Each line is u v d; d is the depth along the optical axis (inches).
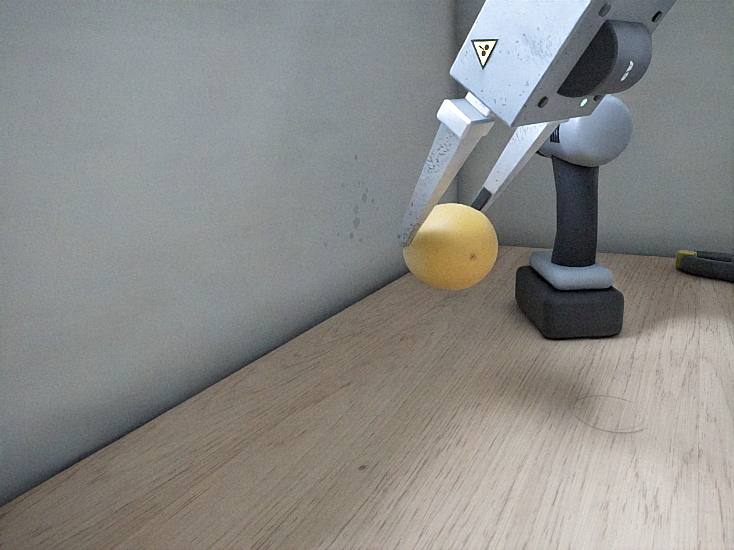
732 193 29.44
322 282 24.38
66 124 13.83
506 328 21.73
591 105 13.16
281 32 20.44
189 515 12.08
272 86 20.31
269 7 19.76
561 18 10.00
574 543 10.76
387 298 26.10
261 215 20.47
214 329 18.95
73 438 14.82
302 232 22.75
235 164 19.06
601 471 12.86
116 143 15.07
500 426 14.93
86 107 14.24
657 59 29.59
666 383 16.80
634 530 11.02
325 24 22.73
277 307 21.81
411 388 17.27
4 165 12.68
